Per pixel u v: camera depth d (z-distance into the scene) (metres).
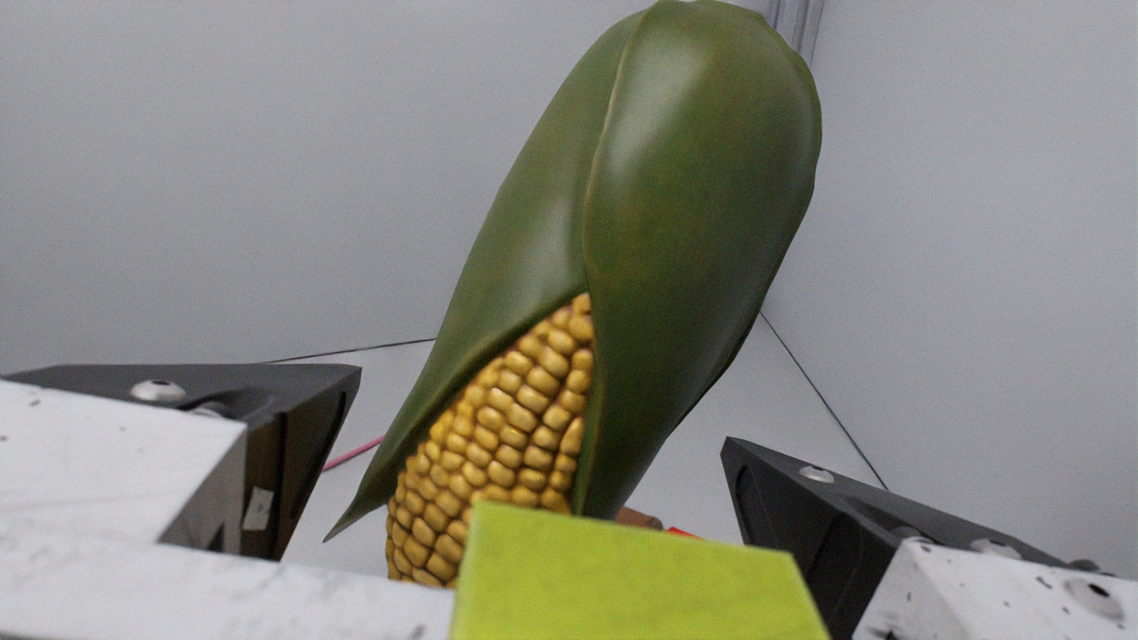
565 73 0.524
